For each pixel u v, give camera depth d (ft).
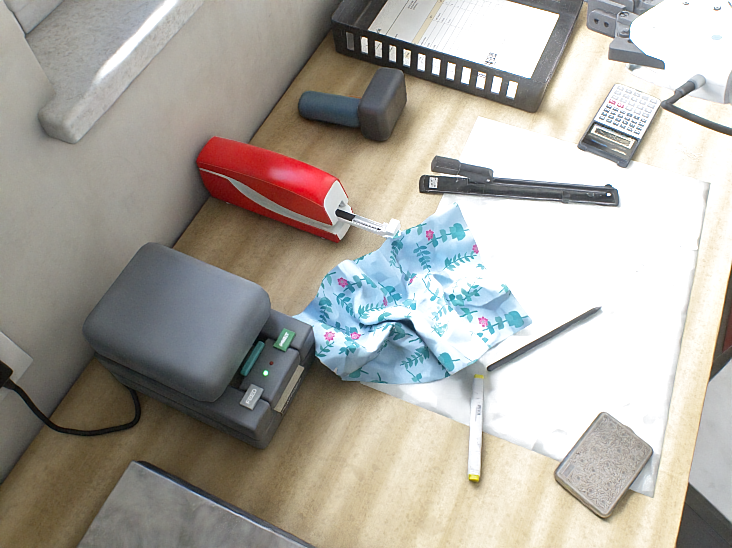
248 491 2.248
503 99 3.146
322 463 2.294
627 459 2.253
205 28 2.444
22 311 2.078
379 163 2.999
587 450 2.271
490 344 2.504
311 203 2.578
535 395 2.413
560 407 2.388
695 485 2.685
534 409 2.385
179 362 1.985
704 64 1.666
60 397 2.440
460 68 3.098
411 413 2.384
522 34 3.420
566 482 2.224
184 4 2.120
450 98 3.208
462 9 3.530
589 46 3.390
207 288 2.120
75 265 2.241
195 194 2.823
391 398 2.415
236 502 2.230
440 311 2.463
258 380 2.159
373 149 3.044
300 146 3.059
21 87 1.755
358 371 2.432
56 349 2.312
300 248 2.763
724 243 2.750
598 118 3.078
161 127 2.414
